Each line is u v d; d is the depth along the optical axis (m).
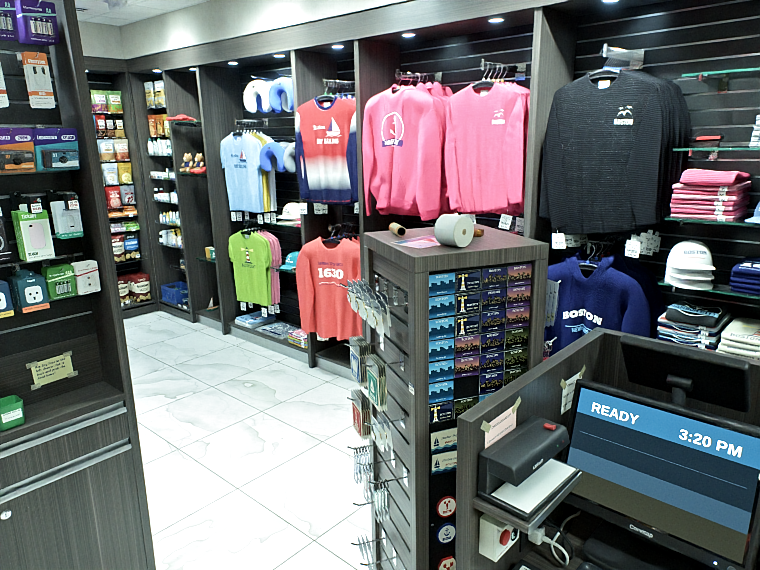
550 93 2.981
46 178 2.024
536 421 1.104
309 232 4.356
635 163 2.646
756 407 1.205
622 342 1.213
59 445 2.028
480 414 1.000
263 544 2.657
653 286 2.994
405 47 3.846
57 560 2.091
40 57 1.846
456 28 3.317
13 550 1.976
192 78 5.373
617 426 1.178
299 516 2.840
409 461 1.368
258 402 4.046
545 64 2.893
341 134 3.913
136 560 2.325
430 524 1.406
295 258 4.799
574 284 2.891
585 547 1.220
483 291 1.297
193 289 5.721
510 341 1.356
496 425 1.043
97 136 5.645
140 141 5.767
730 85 2.681
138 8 4.722
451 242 1.279
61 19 1.861
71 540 2.116
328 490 3.038
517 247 1.290
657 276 3.071
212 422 3.783
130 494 2.257
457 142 3.240
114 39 5.443
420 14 3.219
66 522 2.091
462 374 1.331
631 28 2.907
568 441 1.081
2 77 1.781
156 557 2.600
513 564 1.195
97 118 5.587
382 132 3.514
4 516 1.935
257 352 4.973
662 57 2.841
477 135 3.151
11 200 1.950
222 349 5.062
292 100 4.146
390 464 1.547
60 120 2.028
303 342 4.703
